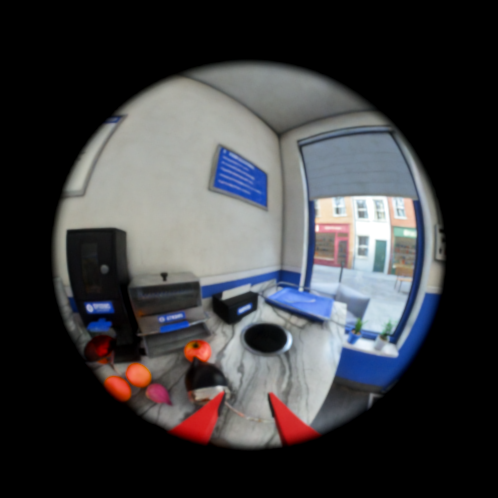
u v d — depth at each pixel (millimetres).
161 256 357
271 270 847
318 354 223
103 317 115
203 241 478
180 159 333
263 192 717
